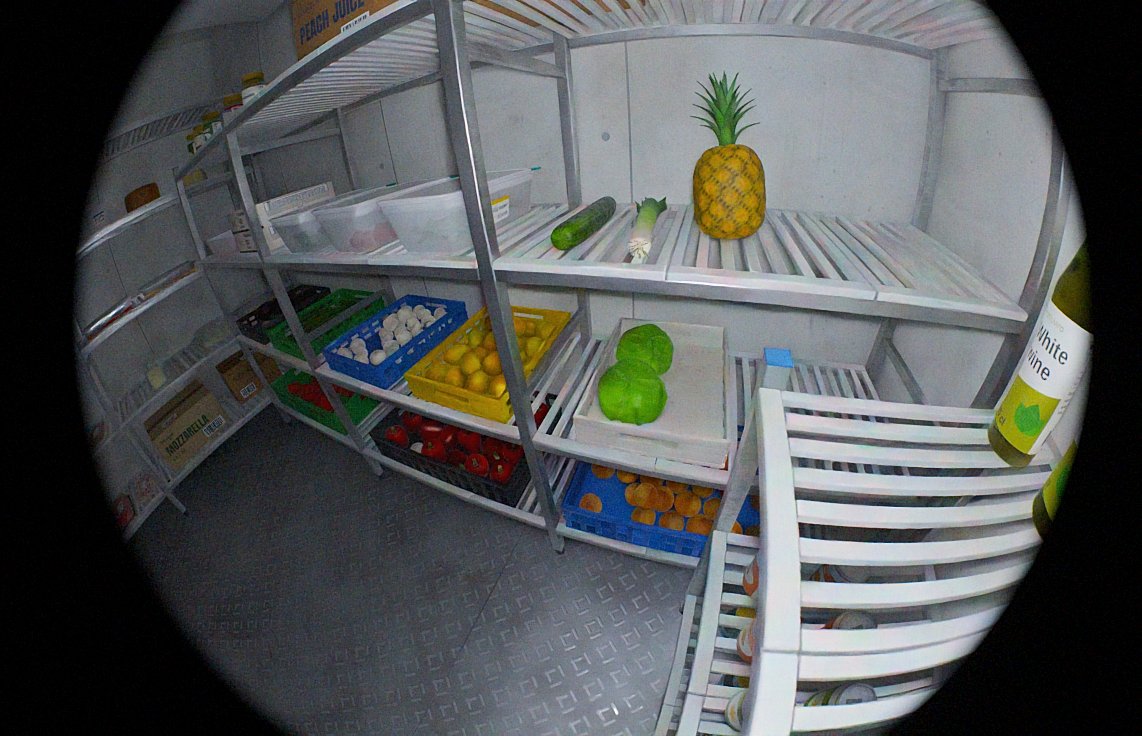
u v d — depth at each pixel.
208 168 1.284
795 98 0.603
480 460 1.027
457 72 0.390
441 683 0.659
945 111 0.457
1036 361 0.176
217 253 1.065
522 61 0.532
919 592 0.152
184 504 1.019
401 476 1.312
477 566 0.988
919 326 0.614
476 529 1.108
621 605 0.863
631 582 0.922
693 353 0.905
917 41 0.399
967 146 0.410
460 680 0.673
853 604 0.167
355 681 0.615
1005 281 0.342
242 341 1.237
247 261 0.848
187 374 1.066
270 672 0.543
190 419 1.098
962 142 0.424
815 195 0.684
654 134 0.745
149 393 1.062
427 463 1.034
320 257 0.687
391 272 0.615
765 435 0.315
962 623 0.112
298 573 0.892
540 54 0.704
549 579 0.948
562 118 0.749
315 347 1.056
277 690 0.497
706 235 0.559
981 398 0.350
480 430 0.775
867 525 0.219
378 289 1.363
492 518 1.146
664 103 0.703
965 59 0.342
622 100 0.729
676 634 0.769
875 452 0.272
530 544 1.055
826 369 0.816
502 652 0.752
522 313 1.148
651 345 0.781
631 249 0.481
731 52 0.602
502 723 0.575
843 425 0.309
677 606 0.840
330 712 0.502
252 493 1.167
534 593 0.909
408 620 0.815
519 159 0.884
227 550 0.893
